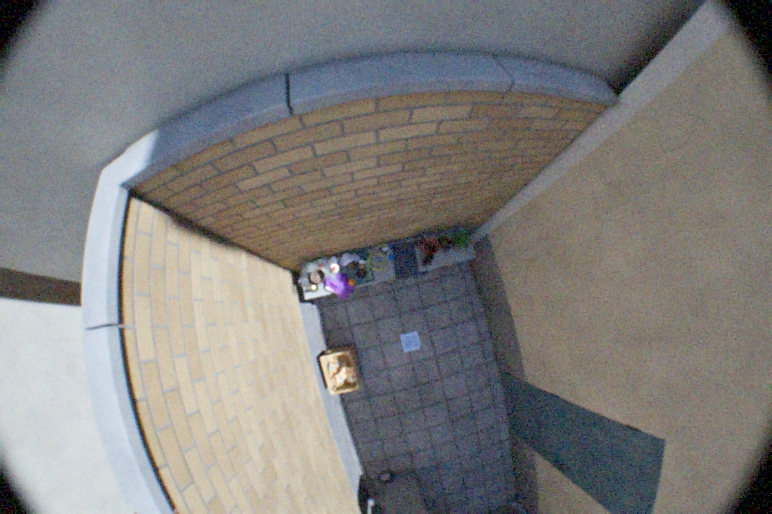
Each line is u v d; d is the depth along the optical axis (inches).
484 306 103.08
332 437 73.68
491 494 80.17
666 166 18.24
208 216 34.58
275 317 62.49
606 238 34.52
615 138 26.01
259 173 29.35
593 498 31.25
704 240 14.32
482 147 35.83
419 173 41.02
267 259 66.76
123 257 18.80
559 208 46.42
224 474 22.44
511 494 79.28
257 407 39.28
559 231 48.32
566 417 50.17
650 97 16.32
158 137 18.70
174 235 29.28
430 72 19.94
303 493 39.12
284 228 49.52
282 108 19.22
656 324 24.09
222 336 36.60
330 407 84.32
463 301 103.97
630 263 29.49
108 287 15.33
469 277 106.43
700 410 12.13
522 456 76.27
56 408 30.97
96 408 11.61
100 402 11.87
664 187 19.64
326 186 37.93
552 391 57.59
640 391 26.18
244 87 19.76
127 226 19.78
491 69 20.55
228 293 42.46
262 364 47.59
